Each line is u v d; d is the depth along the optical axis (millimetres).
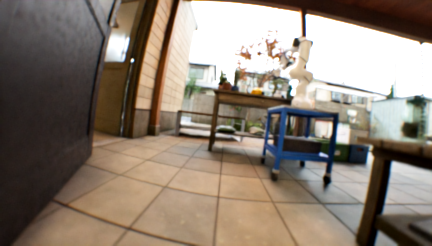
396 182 877
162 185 669
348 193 712
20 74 238
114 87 1498
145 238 341
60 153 433
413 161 267
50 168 368
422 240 226
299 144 943
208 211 521
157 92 1893
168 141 1711
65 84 433
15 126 240
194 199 594
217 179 848
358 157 1454
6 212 212
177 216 463
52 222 307
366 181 897
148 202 510
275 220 489
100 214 386
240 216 507
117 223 370
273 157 1535
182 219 452
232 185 786
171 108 2664
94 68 709
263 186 799
